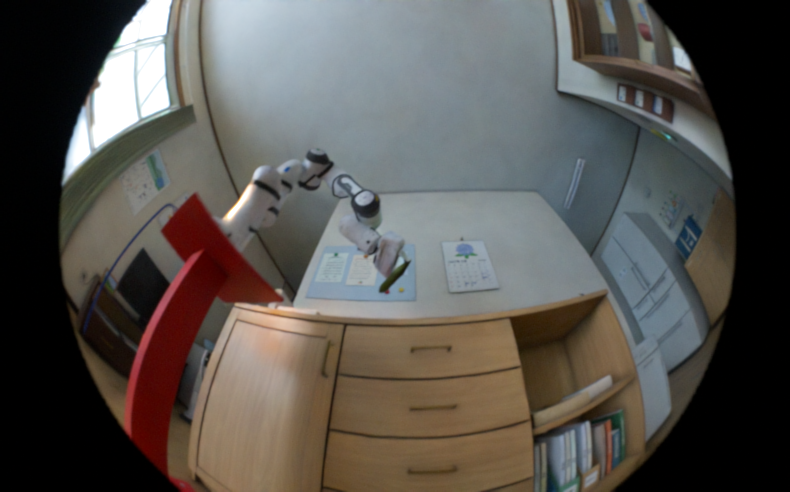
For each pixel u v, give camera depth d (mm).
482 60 1297
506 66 1293
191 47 778
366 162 1997
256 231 562
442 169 2011
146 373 99
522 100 1475
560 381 625
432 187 2146
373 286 1264
